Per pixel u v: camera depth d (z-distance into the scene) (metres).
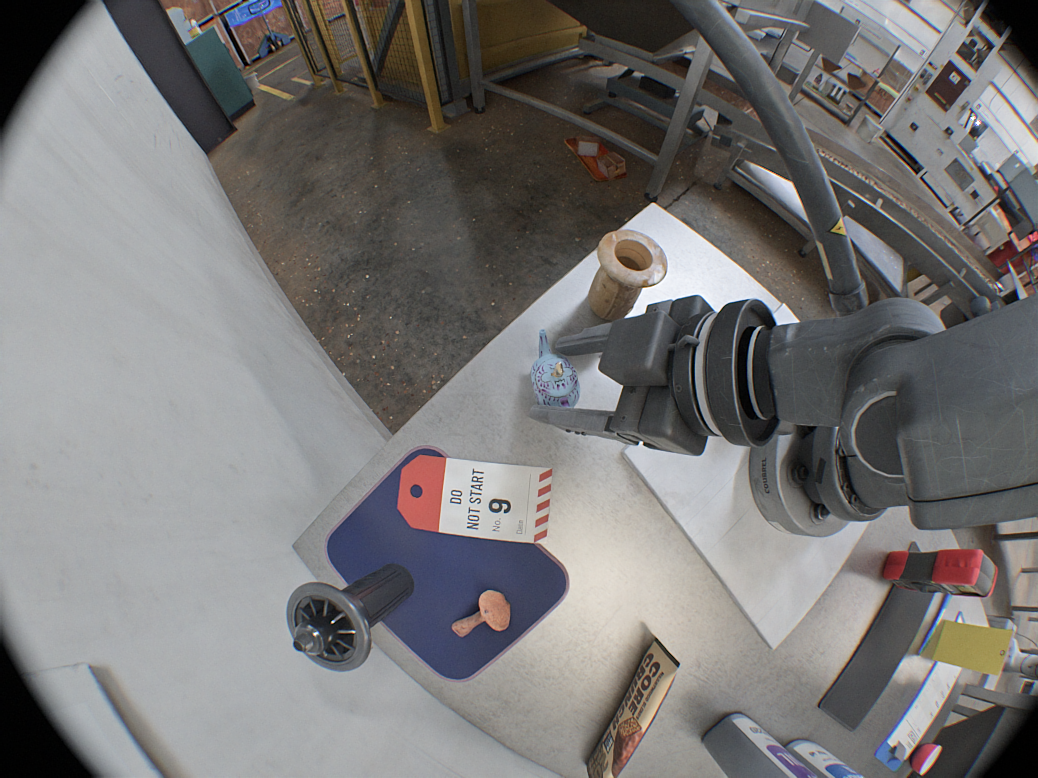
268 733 0.087
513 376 0.330
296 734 0.102
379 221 1.503
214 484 0.231
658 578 0.275
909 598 0.241
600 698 0.237
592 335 0.246
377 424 1.120
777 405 0.118
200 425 0.265
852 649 0.232
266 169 1.716
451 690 0.236
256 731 0.082
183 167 0.825
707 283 0.370
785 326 0.115
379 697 0.188
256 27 2.414
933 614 0.225
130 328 0.211
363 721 0.152
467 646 0.249
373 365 1.275
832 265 0.169
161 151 0.590
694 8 0.105
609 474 0.304
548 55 1.739
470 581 0.269
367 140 1.746
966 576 0.126
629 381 0.168
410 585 0.258
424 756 0.153
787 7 0.651
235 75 1.678
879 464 0.066
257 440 0.366
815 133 1.205
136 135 0.384
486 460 0.306
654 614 0.264
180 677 0.071
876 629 0.233
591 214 1.528
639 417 0.162
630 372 0.156
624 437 0.185
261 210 1.572
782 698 0.222
